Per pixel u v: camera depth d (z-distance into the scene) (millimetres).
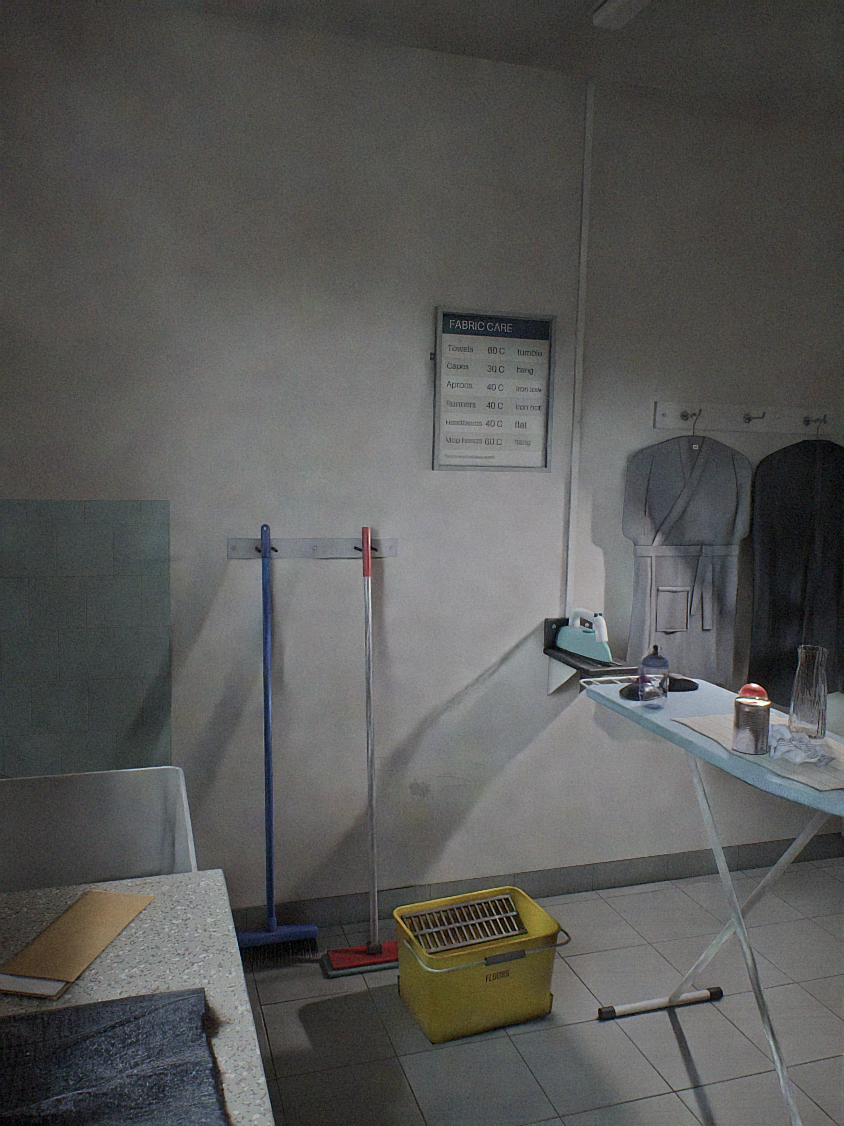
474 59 2716
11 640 2503
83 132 2420
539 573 2973
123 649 2596
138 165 2470
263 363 2630
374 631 2825
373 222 2680
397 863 2937
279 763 2780
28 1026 920
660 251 2973
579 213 2873
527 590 2967
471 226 2771
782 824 3393
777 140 3058
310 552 2719
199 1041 901
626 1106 2111
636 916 2996
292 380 2661
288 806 2805
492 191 2779
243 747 2741
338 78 2603
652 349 3005
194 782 2708
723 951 2792
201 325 2567
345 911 2893
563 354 2911
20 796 1755
